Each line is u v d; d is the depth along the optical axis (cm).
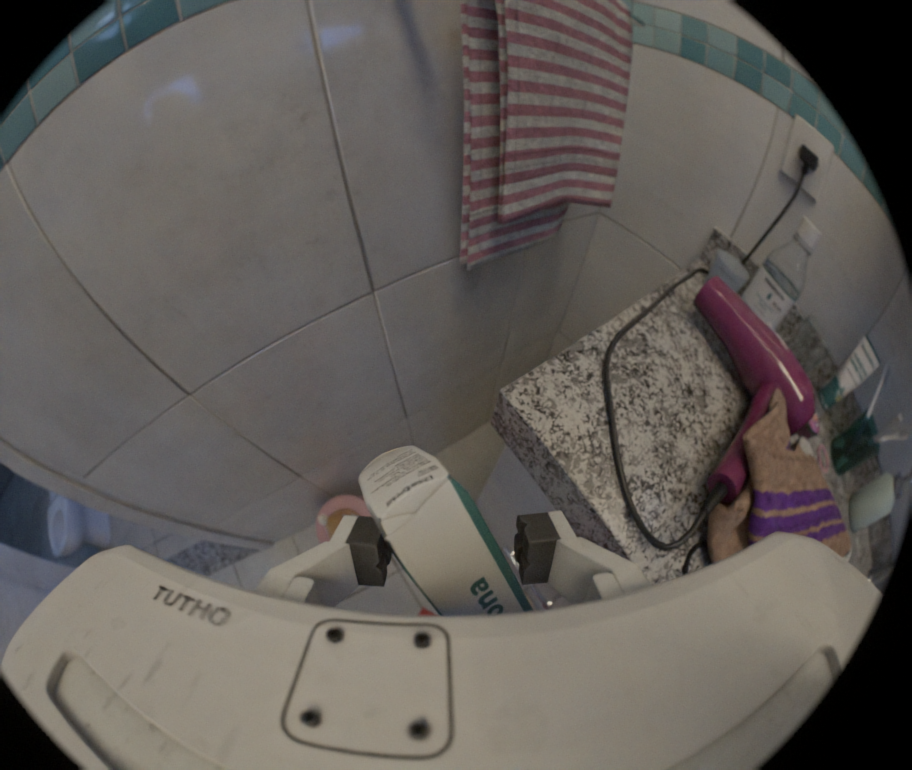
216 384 37.1
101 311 19.8
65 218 10.9
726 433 20.9
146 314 24.0
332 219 29.8
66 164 7.4
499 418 28.7
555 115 20.6
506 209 28.3
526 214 30.6
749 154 16.0
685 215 34.6
